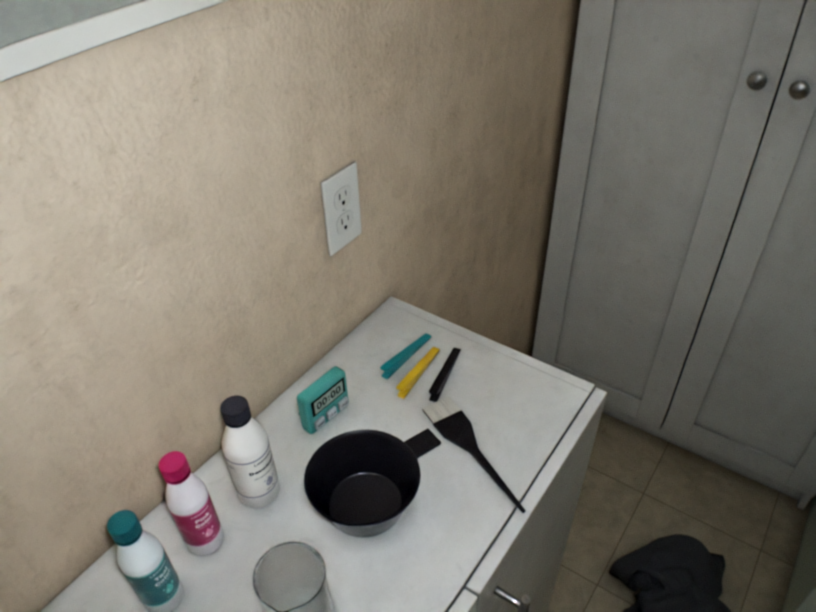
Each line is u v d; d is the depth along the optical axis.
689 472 1.753
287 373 0.930
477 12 0.998
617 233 1.524
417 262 1.134
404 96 0.920
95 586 0.715
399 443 0.787
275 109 0.723
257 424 0.735
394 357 0.961
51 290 0.575
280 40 0.691
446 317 1.323
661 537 1.547
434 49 0.938
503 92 1.170
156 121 0.602
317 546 0.750
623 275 1.578
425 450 0.778
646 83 1.294
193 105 0.630
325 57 0.758
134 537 0.610
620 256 1.554
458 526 0.766
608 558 1.571
